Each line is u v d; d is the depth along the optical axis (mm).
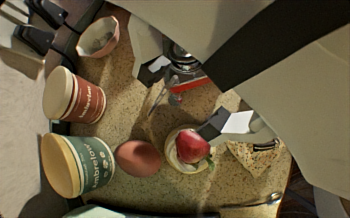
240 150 202
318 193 186
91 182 188
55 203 191
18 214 154
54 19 174
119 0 55
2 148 138
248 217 208
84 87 222
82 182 165
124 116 279
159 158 222
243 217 211
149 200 244
